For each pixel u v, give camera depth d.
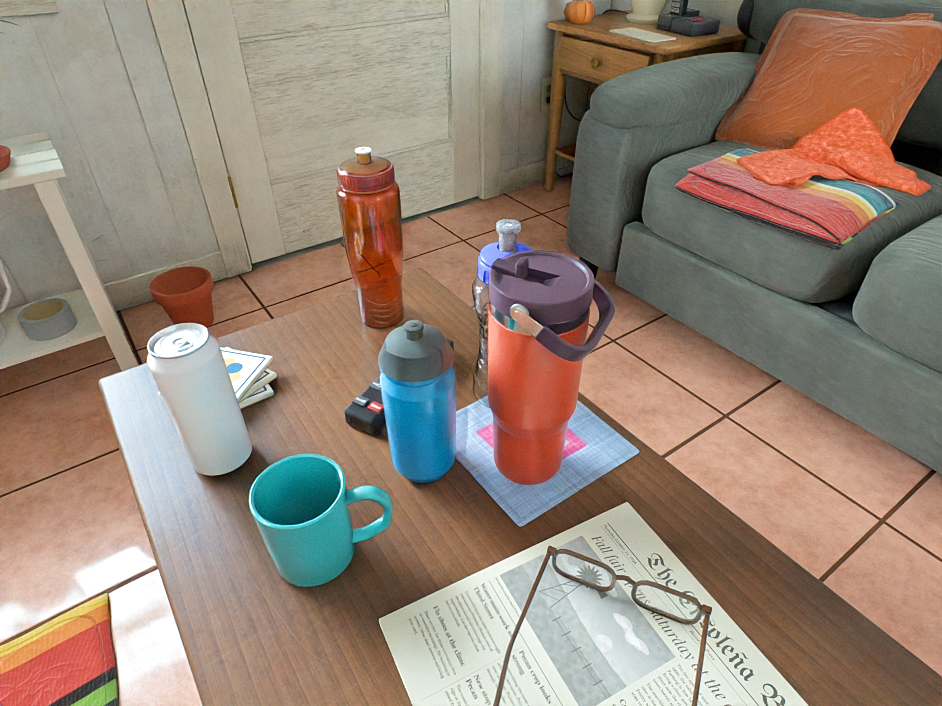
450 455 0.629
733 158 1.312
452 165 2.108
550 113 2.131
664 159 1.394
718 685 0.471
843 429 1.293
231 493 0.634
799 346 1.203
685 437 1.278
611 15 2.044
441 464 0.623
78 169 1.465
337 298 0.931
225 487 0.640
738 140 1.460
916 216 1.177
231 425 0.624
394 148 1.955
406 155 1.980
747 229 1.198
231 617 0.526
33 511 1.141
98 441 1.284
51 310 1.374
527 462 0.602
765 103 1.413
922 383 1.035
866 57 1.300
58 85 1.361
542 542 0.574
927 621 0.956
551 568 0.552
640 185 1.453
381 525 0.552
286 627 0.519
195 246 1.726
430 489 0.636
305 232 1.908
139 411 0.734
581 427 0.705
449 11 1.817
